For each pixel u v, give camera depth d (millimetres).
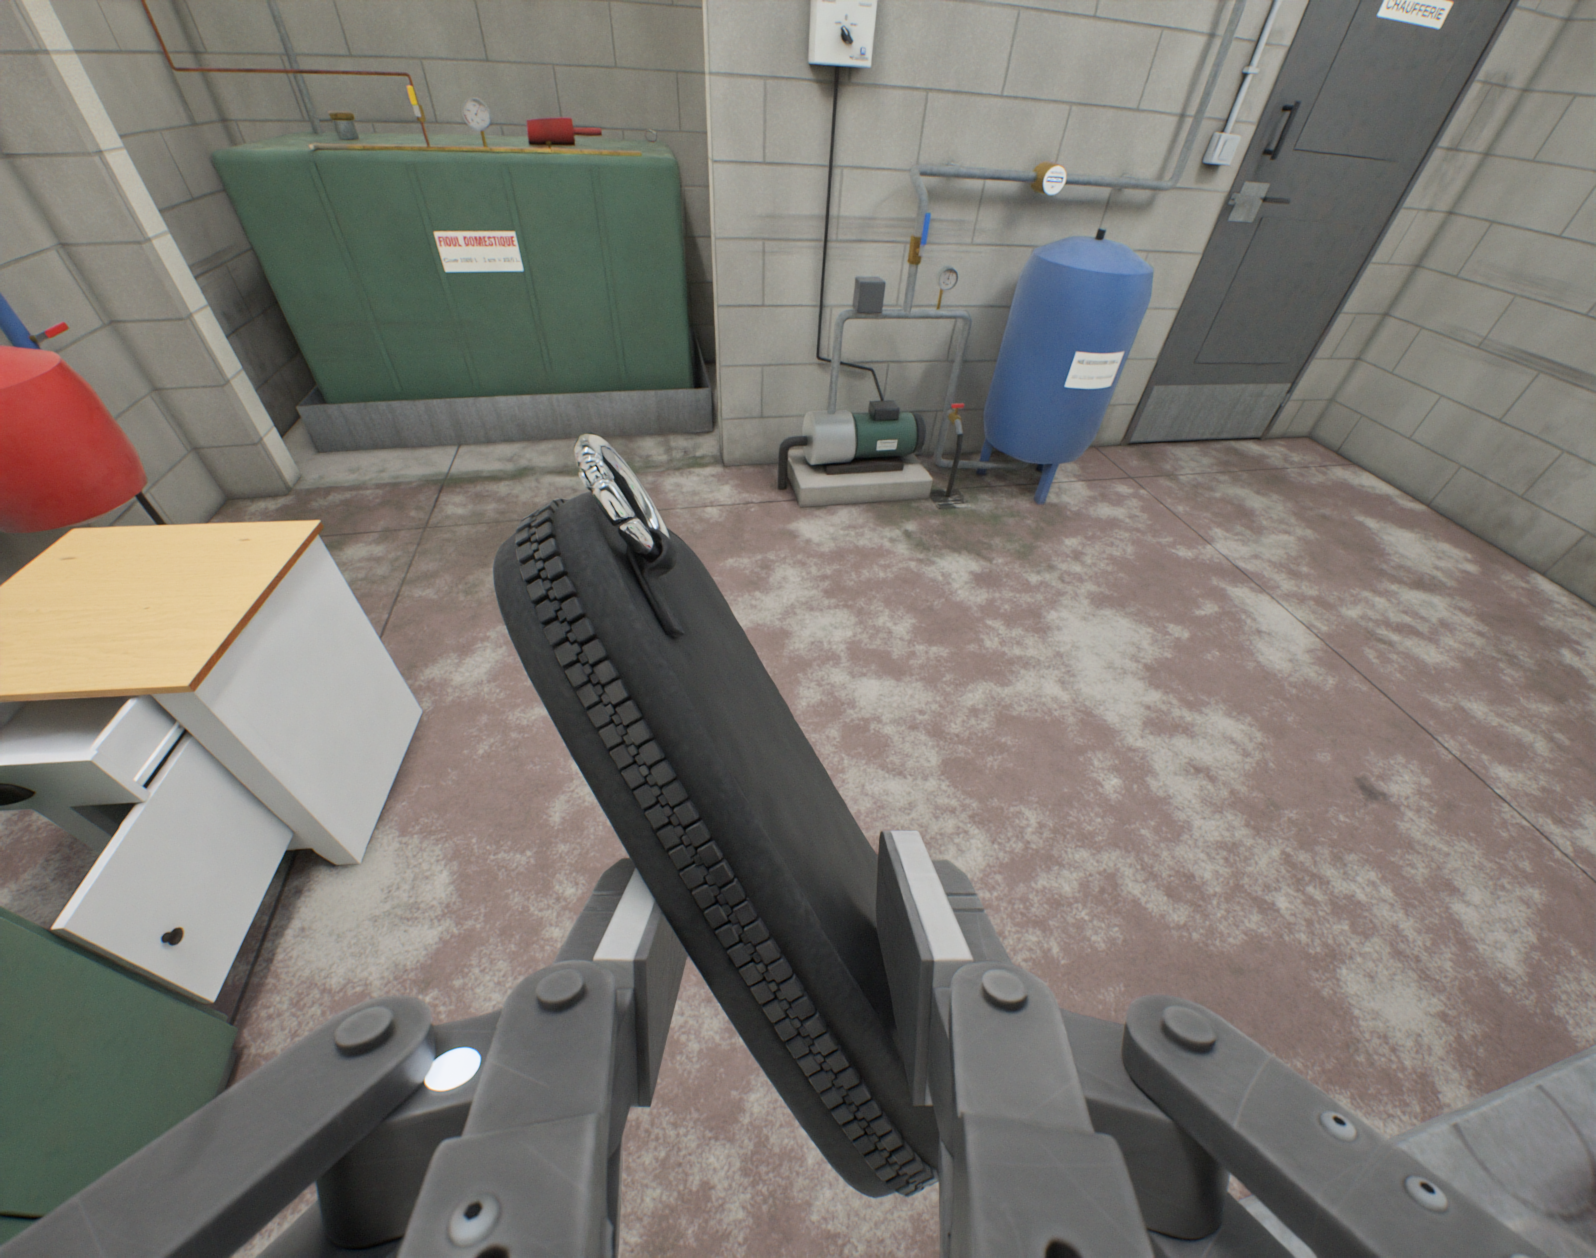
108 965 780
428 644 1695
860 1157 88
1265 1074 58
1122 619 1951
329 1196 57
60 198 1527
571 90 2484
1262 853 1365
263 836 1057
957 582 2043
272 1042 997
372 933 1136
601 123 2580
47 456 1223
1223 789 1489
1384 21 1915
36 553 1459
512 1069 57
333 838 1156
